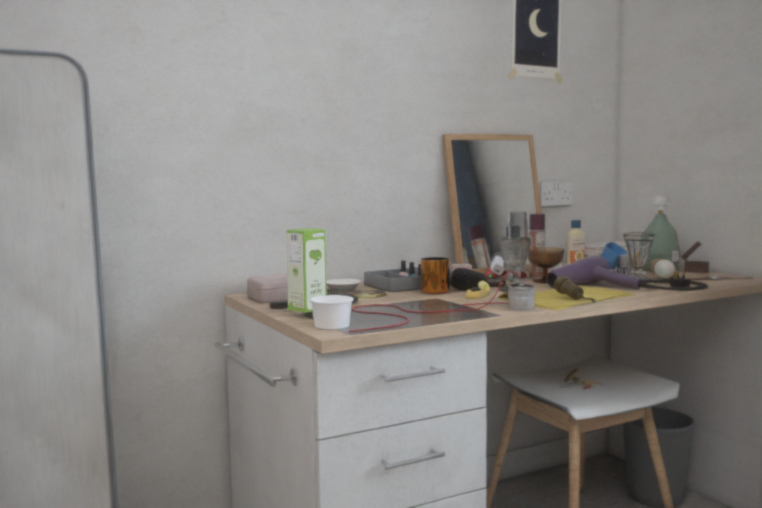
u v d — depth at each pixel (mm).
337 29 2224
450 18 2407
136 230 1999
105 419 1698
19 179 1632
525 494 2538
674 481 2410
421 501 1726
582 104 2702
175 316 2069
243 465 2053
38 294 1640
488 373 2605
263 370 1860
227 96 2085
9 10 1813
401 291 2133
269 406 1837
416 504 1720
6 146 1625
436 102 2409
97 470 1685
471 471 1788
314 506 1622
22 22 1829
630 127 2743
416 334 1644
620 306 1934
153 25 1975
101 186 1948
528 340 2678
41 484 1626
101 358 1700
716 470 2468
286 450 1752
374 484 1662
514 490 2570
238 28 2083
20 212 1626
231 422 2128
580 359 2806
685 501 2470
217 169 2089
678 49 2539
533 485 2609
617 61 2765
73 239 1679
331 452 1603
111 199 1962
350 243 2306
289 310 1853
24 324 1624
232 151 2105
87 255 1690
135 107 1971
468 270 2130
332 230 2273
